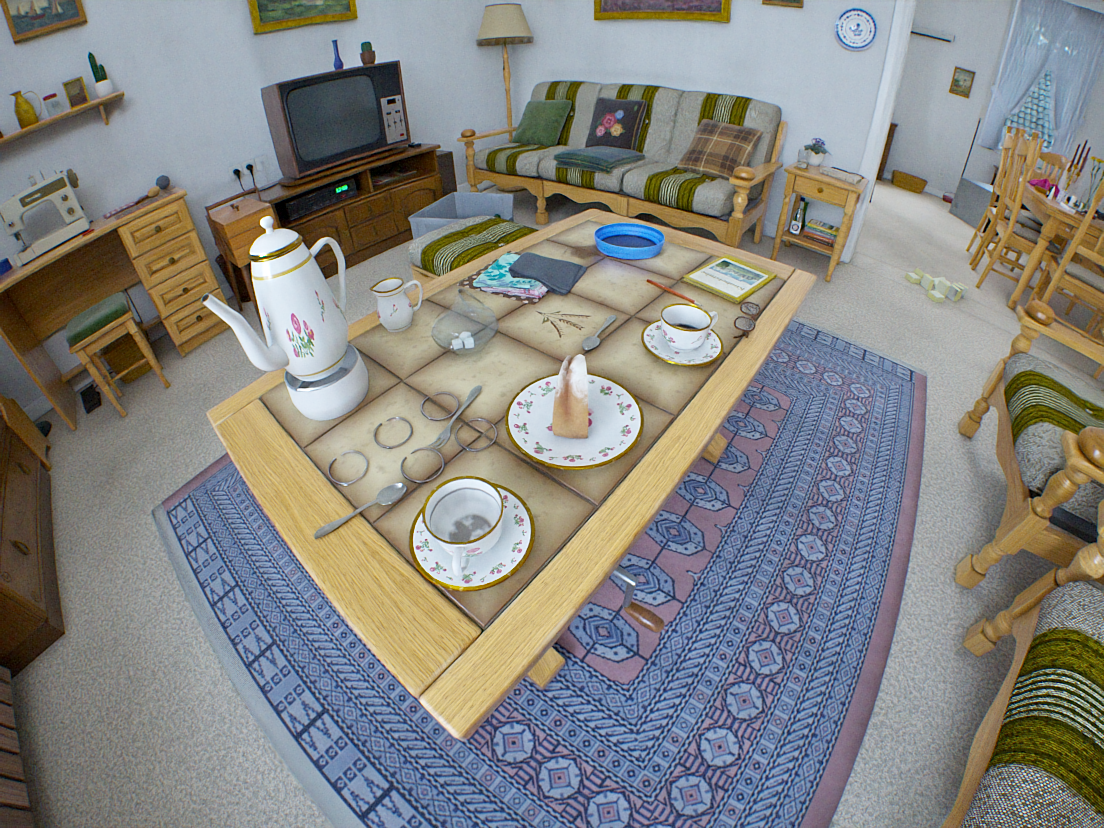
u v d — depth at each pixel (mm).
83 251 1455
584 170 2318
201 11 1371
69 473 1254
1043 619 520
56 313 1441
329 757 716
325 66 2053
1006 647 789
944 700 736
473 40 2701
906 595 949
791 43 1898
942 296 2128
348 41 2065
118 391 1594
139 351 1679
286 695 803
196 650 853
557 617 439
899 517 1120
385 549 496
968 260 2736
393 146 2248
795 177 2035
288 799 642
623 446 591
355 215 2270
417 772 714
